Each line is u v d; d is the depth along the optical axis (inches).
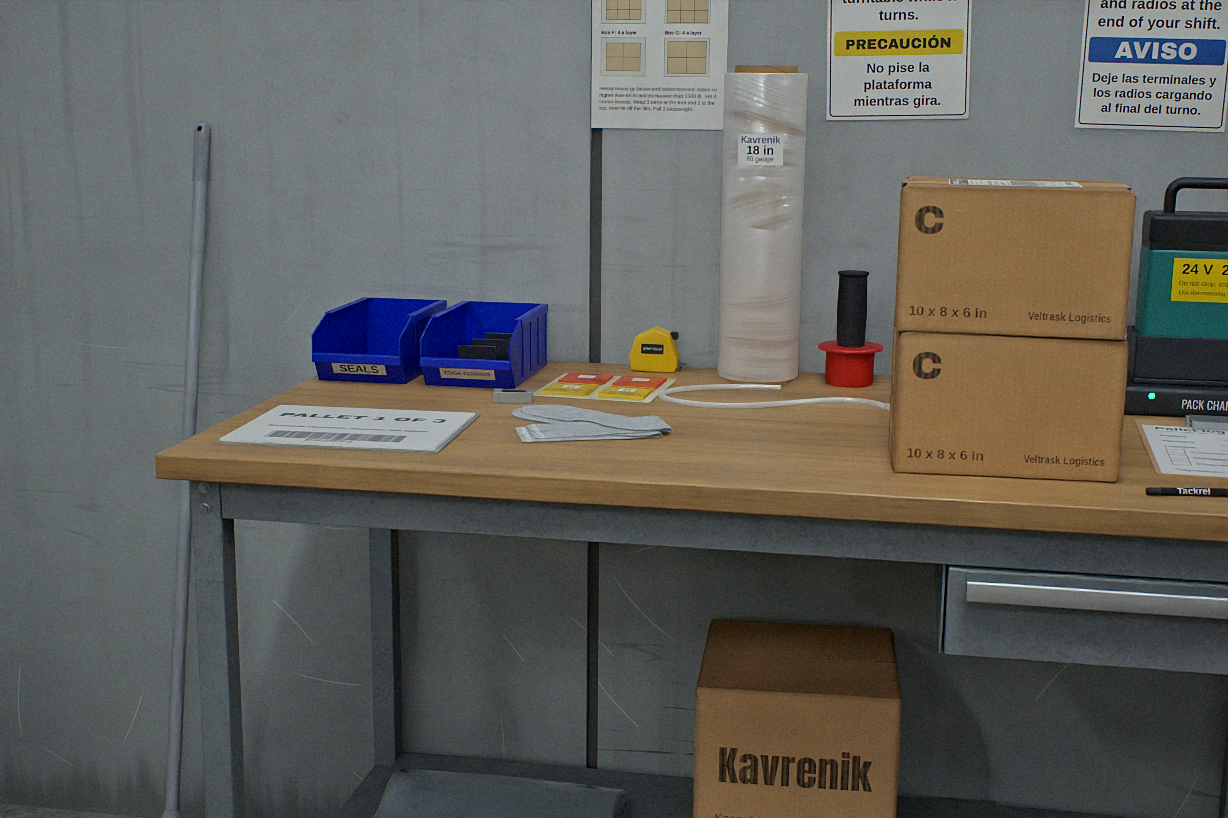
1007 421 72.11
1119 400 71.16
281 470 74.58
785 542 72.03
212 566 77.58
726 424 83.43
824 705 85.74
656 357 97.85
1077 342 70.93
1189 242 85.53
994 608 70.76
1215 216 85.13
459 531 74.88
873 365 94.32
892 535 71.04
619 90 97.83
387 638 104.84
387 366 92.83
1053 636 70.52
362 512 75.61
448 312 95.99
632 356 98.12
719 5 95.69
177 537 102.91
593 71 97.90
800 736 86.26
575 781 103.49
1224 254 85.30
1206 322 86.17
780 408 87.66
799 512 70.32
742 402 89.19
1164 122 92.33
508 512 74.23
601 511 73.37
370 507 75.48
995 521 68.78
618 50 97.35
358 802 101.22
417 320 94.83
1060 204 69.74
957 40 93.55
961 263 71.13
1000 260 70.75
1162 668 69.90
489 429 81.67
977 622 71.03
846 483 71.41
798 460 75.66
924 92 94.49
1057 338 71.05
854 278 93.00
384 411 84.73
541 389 92.14
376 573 104.04
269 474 74.74
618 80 97.72
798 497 70.20
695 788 87.75
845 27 94.59
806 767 86.58
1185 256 85.68
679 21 96.32
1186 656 69.60
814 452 77.33
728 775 87.30
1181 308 86.26
